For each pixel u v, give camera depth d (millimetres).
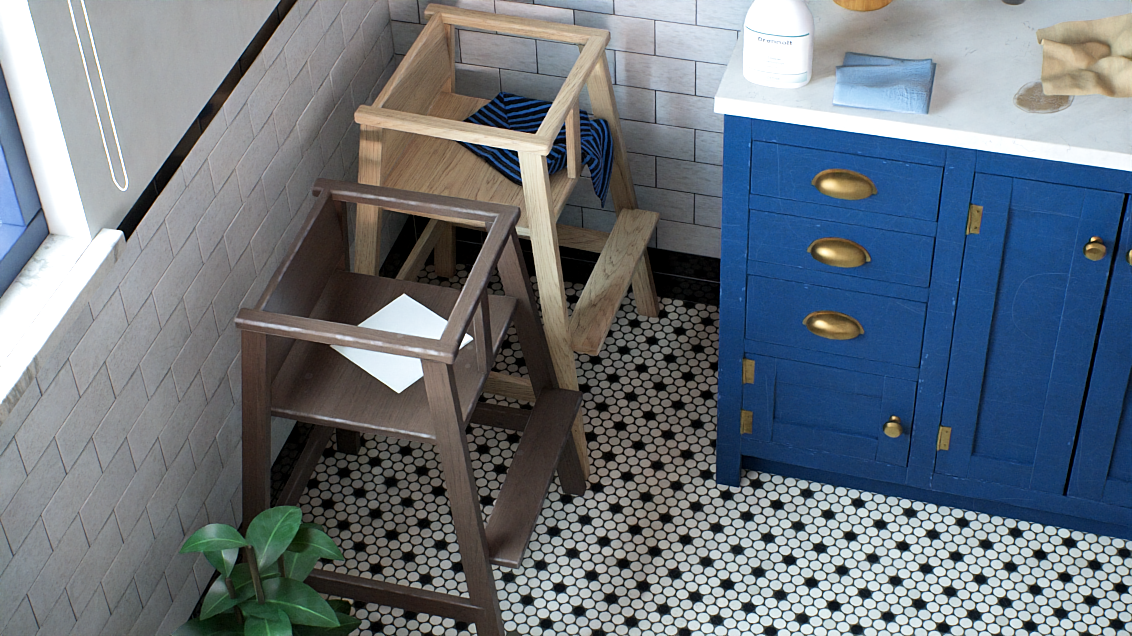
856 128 2859
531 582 3360
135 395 2833
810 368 3252
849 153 2928
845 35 3005
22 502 2555
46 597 2665
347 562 3412
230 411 3194
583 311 3434
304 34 3233
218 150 2974
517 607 3320
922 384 3201
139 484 2896
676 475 3536
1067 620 3250
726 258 3140
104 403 2740
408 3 3590
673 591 3332
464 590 3353
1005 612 3268
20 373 2428
